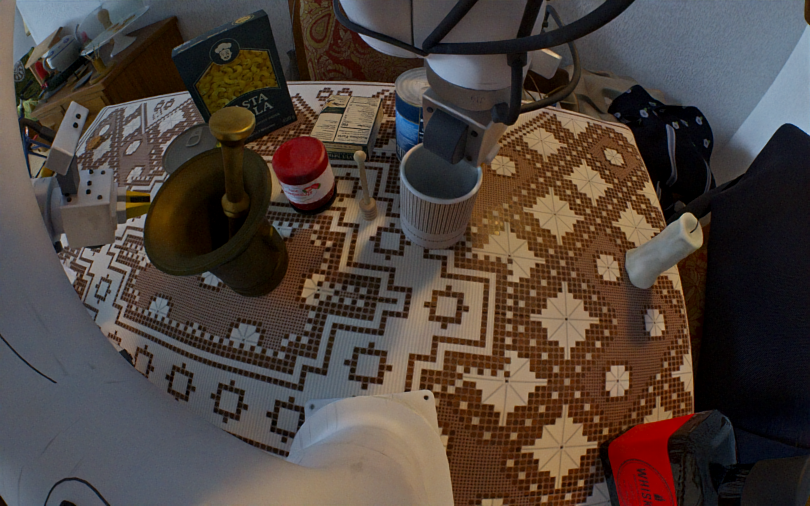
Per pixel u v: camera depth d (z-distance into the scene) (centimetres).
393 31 15.0
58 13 53.1
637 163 43.6
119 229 37.1
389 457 11.7
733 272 33.6
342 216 38.1
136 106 53.6
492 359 30.0
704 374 35.3
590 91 75.8
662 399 26.3
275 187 40.3
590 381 28.2
